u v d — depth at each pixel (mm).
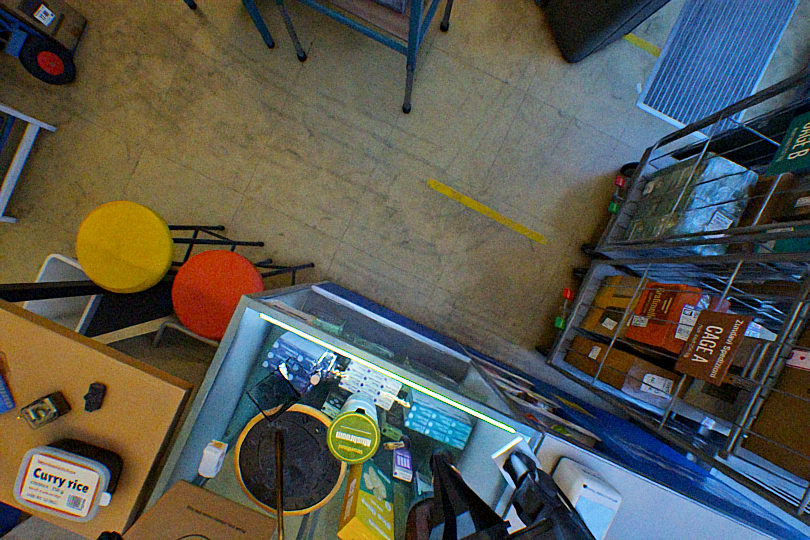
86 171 1425
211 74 1422
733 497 882
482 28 1444
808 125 728
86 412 574
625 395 1330
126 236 836
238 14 1414
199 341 1418
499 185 1475
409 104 1396
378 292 1480
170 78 1418
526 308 1501
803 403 593
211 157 1436
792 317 655
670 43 1465
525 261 1492
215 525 531
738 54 1474
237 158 1439
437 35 1440
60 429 574
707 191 1056
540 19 1449
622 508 607
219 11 1412
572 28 1323
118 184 1430
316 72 1433
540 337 1509
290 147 1443
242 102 1430
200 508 547
